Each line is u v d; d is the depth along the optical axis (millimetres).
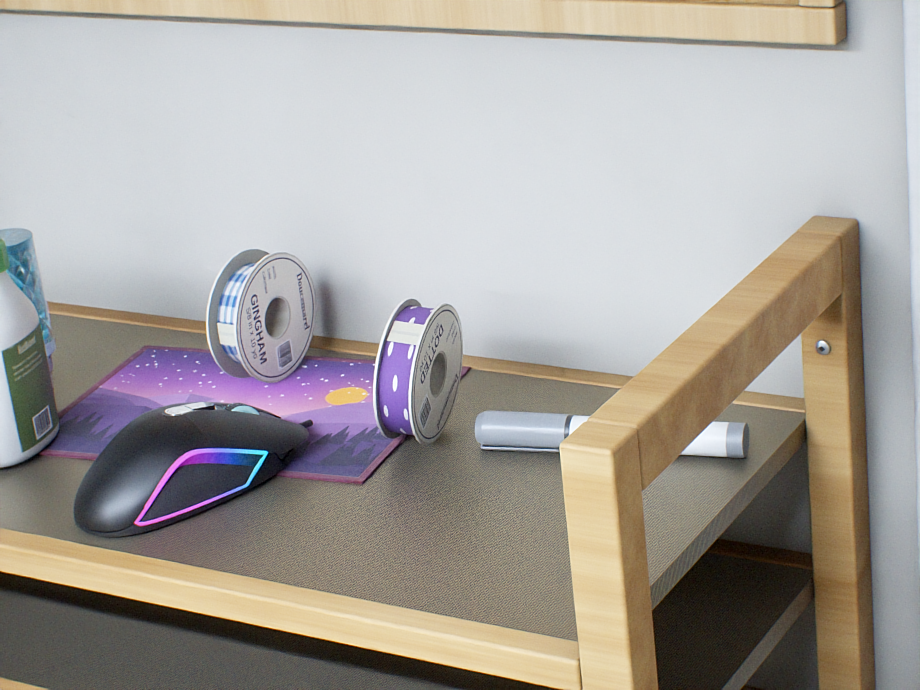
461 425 1128
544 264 1162
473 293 1193
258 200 1244
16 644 1149
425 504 1049
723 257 1105
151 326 1304
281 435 1087
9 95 1309
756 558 1150
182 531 1049
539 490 1050
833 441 1088
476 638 925
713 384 928
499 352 1200
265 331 1183
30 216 1340
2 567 1059
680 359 924
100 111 1278
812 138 1055
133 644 1136
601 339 1162
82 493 1062
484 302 1191
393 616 950
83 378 1240
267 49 1199
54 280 1351
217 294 1175
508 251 1170
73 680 1108
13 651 1142
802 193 1069
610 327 1156
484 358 1203
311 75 1191
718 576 1137
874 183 1047
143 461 1052
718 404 935
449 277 1197
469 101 1146
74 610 1176
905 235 1050
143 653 1126
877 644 1149
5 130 1322
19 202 1340
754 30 1030
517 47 1118
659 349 1146
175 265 1295
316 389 1186
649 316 1141
